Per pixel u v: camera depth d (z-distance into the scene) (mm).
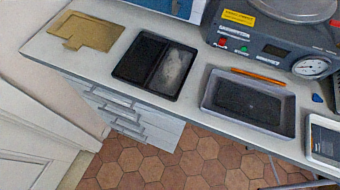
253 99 389
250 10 409
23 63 484
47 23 509
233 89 399
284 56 395
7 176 695
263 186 1105
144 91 402
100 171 1107
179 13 454
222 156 1181
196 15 470
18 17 431
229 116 379
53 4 506
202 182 1101
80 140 886
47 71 568
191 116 377
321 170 337
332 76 428
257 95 394
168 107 385
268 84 425
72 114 773
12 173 713
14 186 747
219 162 1162
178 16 463
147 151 1176
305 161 342
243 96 391
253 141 357
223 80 423
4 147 631
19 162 727
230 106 378
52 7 506
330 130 367
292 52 380
